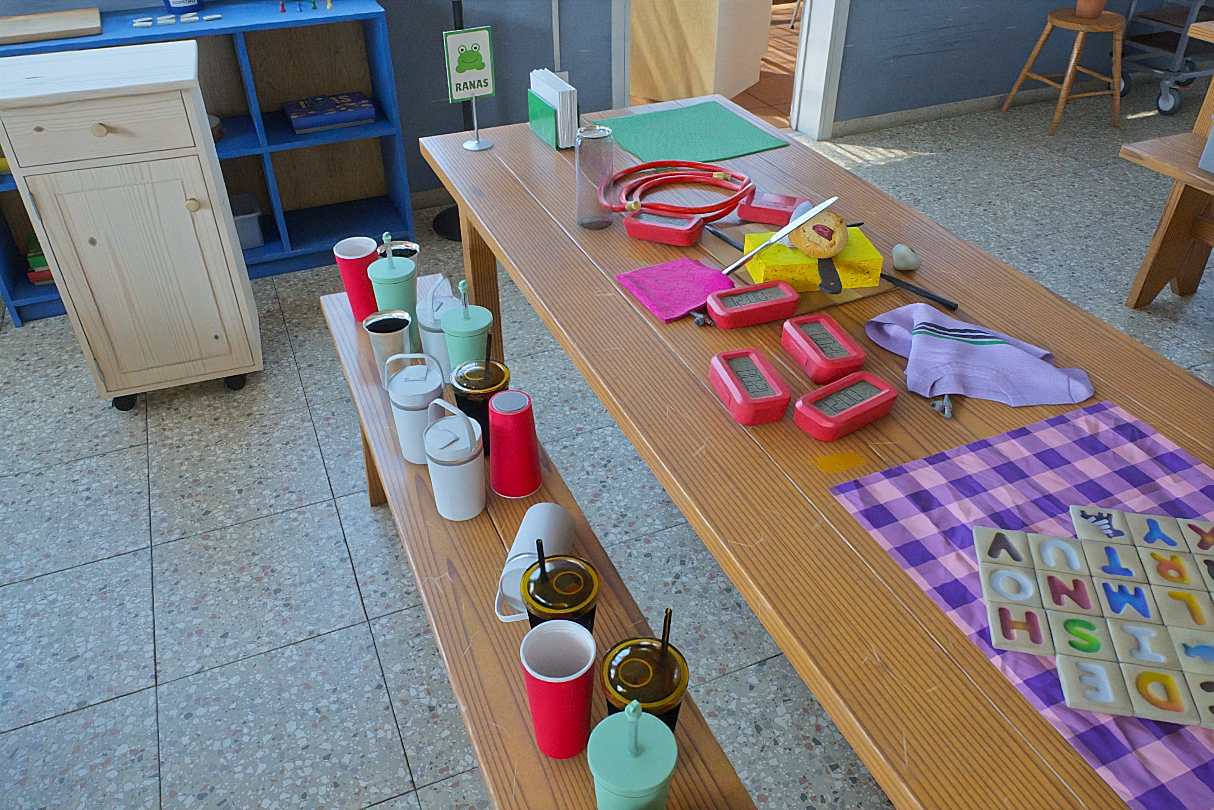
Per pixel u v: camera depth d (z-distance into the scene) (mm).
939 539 1008
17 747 1648
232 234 2437
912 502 1057
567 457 2296
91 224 2167
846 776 1587
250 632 1856
